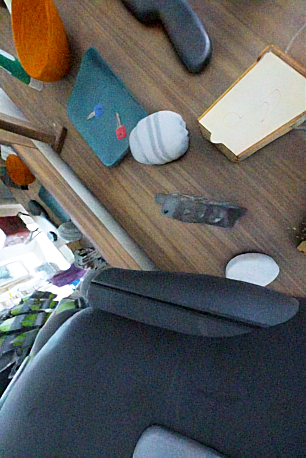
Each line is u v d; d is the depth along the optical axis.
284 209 0.157
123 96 0.200
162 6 0.134
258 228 0.178
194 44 0.132
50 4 0.167
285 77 0.096
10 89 0.357
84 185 0.375
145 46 0.166
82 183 0.375
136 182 0.255
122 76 0.194
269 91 0.103
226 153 0.151
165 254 0.290
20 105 0.361
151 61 0.169
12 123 0.246
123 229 0.362
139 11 0.147
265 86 0.103
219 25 0.129
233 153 0.130
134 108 0.198
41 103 0.312
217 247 0.220
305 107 0.097
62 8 0.202
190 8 0.125
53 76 0.221
